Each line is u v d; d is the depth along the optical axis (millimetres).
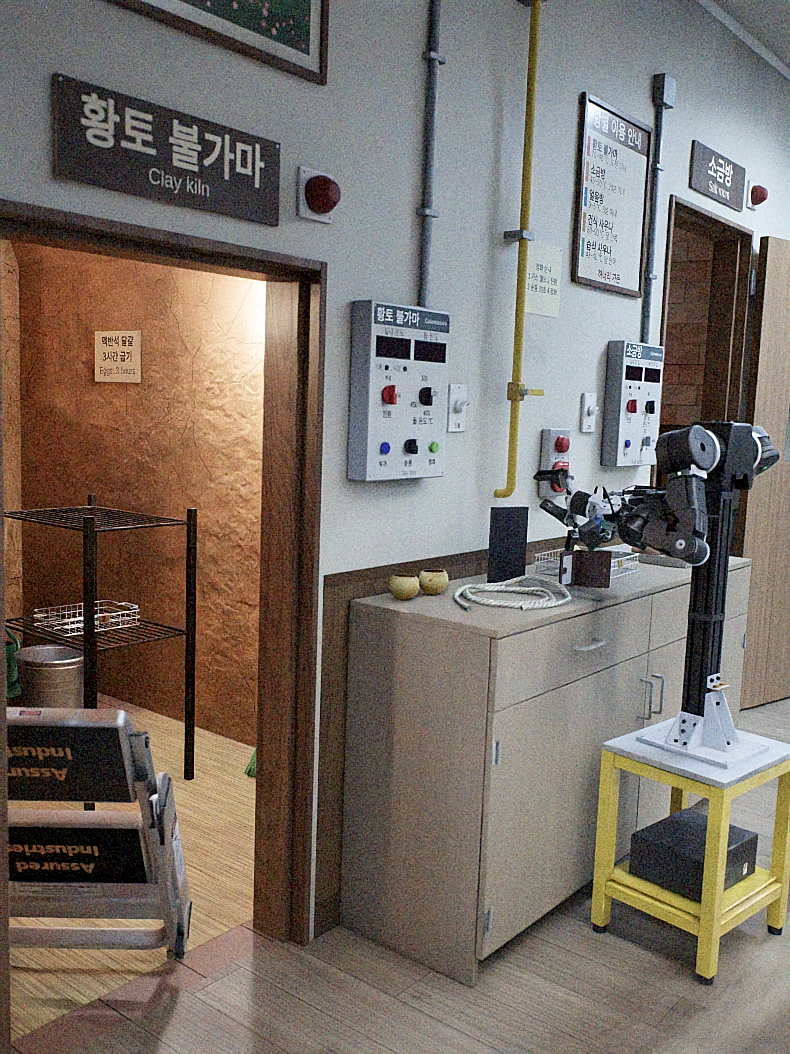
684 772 2204
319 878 2330
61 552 4301
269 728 2286
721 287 4067
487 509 2722
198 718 3800
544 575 2743
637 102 3141
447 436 2541
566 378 2981
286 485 2191
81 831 1955
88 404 4095
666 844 2334
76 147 1628
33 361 4325
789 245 4047
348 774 2346
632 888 2353
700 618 2319
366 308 2178
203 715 3781
